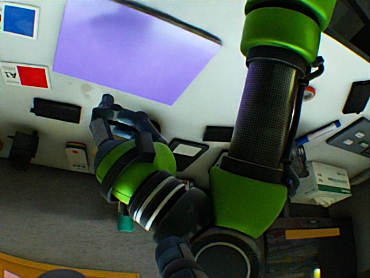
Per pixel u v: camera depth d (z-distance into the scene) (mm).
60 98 494
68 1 304
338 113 552
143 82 449
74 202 774
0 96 475
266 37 209
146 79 443
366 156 731
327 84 468
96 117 312
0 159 731
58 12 327
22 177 739
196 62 411
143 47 382
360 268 839
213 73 448
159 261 114
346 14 1250
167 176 255
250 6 237
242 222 202
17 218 676
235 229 205
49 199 746
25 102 499
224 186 212
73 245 711
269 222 207
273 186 205
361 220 923
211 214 250
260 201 202
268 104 216
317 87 476
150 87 461
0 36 345
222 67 435
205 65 417
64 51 379
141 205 237
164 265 109
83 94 487
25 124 570
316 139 655
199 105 526
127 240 783
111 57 397
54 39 368
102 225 775
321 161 779
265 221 205
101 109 313
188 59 405
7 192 697
